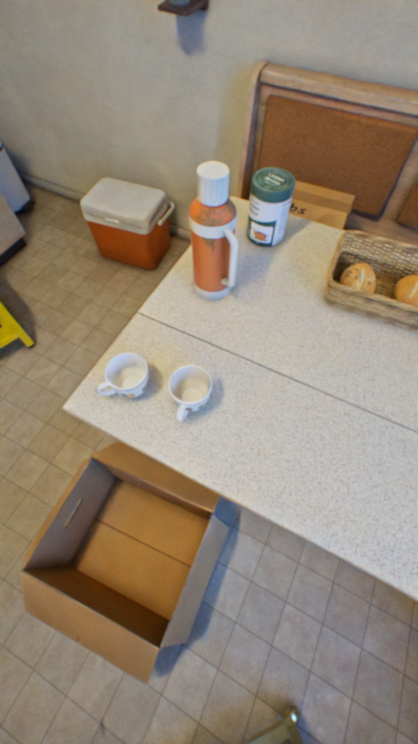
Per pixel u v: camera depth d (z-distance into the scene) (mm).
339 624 1091
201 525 1229
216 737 967
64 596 853
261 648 1060
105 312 1728
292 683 1022
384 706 1002
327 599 1124
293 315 784
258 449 626
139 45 1309
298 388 690
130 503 1266
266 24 1090
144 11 1218
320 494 587
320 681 1025
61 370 1557
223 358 725
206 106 1366
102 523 1230
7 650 1058
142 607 1084
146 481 988
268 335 755
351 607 1114
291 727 895
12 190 2004
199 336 753
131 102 1502
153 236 1713
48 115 1773
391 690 1018
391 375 705
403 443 633
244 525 1235
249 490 590
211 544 969
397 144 1095
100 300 1768
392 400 677
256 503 579
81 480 1020
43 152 2005
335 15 1007
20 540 1207
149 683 1020
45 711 993
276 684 1020
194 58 1255
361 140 1130
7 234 1778
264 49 1140
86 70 1486
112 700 1002
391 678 1031
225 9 1110
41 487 1297
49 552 989
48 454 1362
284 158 1280
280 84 1118
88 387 689
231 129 1392
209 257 688
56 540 1004
